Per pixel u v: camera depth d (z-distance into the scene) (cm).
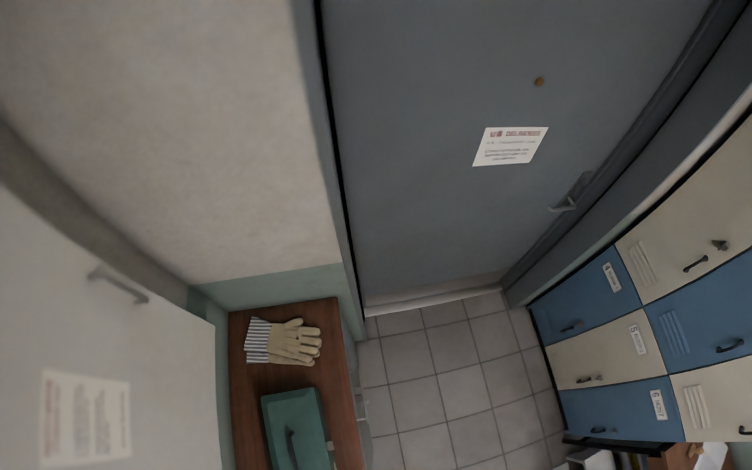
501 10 41.5
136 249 49.7
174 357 43.6
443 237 118.2
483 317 183.1
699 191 60.5
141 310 37.5
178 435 37.7
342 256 70.5
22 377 14.4
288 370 82.9
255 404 77.1
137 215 41.9
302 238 60.6
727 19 30.1
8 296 14.8
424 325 180.4
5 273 14.7
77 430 19.0
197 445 41.8
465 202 98.0
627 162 79.6
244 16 21.9
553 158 83.5
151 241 49.3
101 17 15.8
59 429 16.7
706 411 55.9
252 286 76.9
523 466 136.0
